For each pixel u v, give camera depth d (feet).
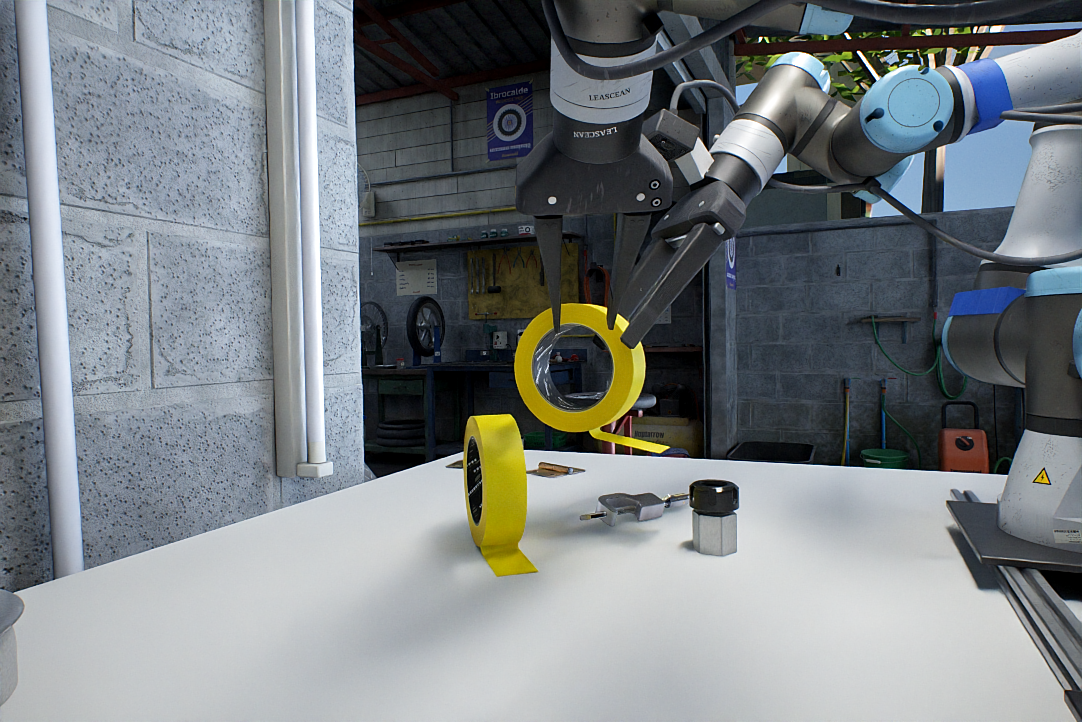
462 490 2.835
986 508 2.058
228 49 3.083
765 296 16.302
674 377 17.250
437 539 2.144
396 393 18.652
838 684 1.215
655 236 2.291
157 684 1.258
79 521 2.342
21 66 2.213
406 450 18.598
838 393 15.732
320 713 1.150
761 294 16.337
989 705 1.138
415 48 17.593
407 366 18.753
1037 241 2.057
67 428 2.299
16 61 2.297
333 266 3.698
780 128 2.148
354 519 2.403
